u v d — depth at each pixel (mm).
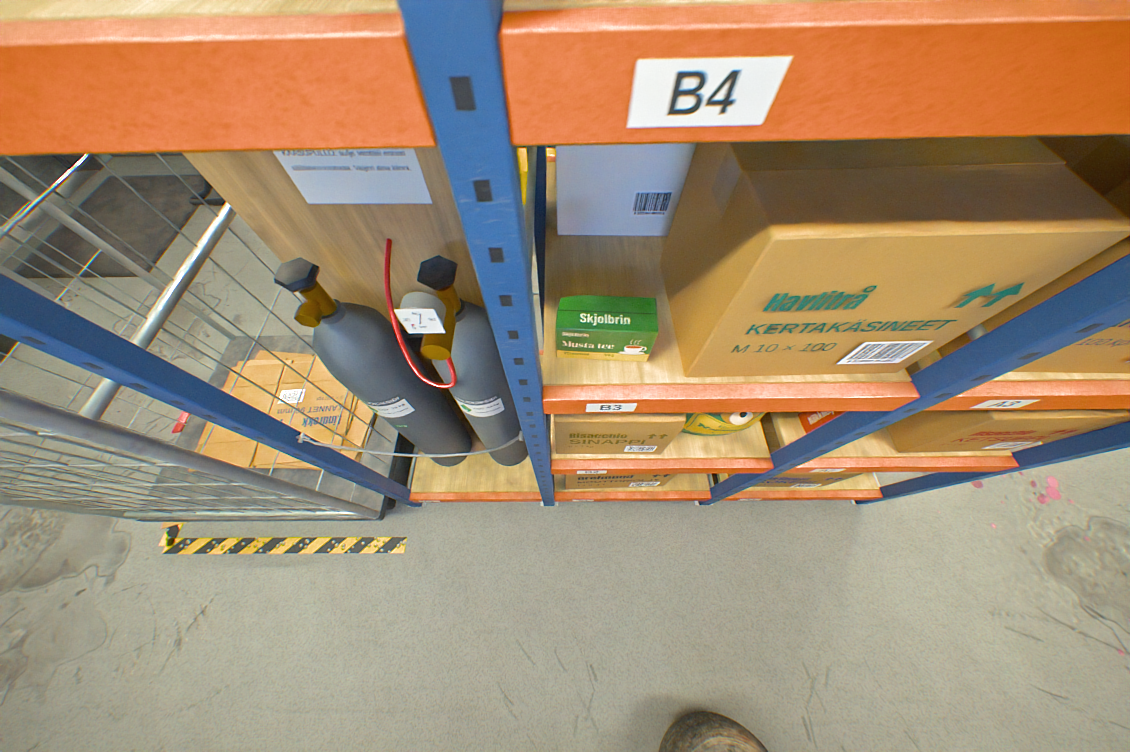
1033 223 290
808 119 183
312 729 996
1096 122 185
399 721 1001
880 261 311
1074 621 1087
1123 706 992
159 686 1047
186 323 1702
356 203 539
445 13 147
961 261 313
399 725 997
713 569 1170
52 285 1837
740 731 844
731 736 826
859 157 337
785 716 993
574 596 1139
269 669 1062
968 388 452
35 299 341
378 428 1226
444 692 1030
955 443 762
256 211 550
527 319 326
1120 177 343
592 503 1276
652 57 161
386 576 1175
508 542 1219
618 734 981
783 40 156
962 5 157
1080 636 1069
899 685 1021
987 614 1099
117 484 694
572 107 178
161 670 1065
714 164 389
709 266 406
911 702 1003
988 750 954
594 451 811
